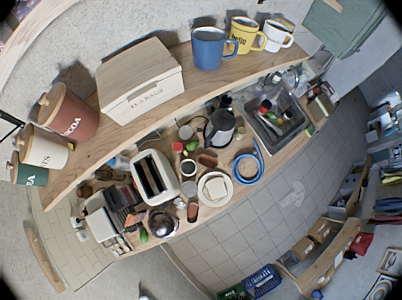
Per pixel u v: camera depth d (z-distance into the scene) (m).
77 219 0.510
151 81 0.215
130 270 0.657
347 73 1.097
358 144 1.759
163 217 0.588
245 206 1.569
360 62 0.734
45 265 0.149
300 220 1.495
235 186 0.747
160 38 0.296
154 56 0.225
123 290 0.452
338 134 1.797
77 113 0.205
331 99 0.882
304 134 0.819
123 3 0.143
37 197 0.321
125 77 0.214
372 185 1.009
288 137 0.810
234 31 0.263
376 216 0.547
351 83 1.121
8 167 0.097
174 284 0.923
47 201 0.232
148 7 0.186
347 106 1.977
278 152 0.790
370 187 1.037
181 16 0.254
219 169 0.769
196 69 0.317
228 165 0.774
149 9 0.193
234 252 1.430
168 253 1.301
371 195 0.916
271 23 0.278
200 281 1.321
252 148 0.795
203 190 0.721
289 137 0.810
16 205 0.163
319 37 0.376
